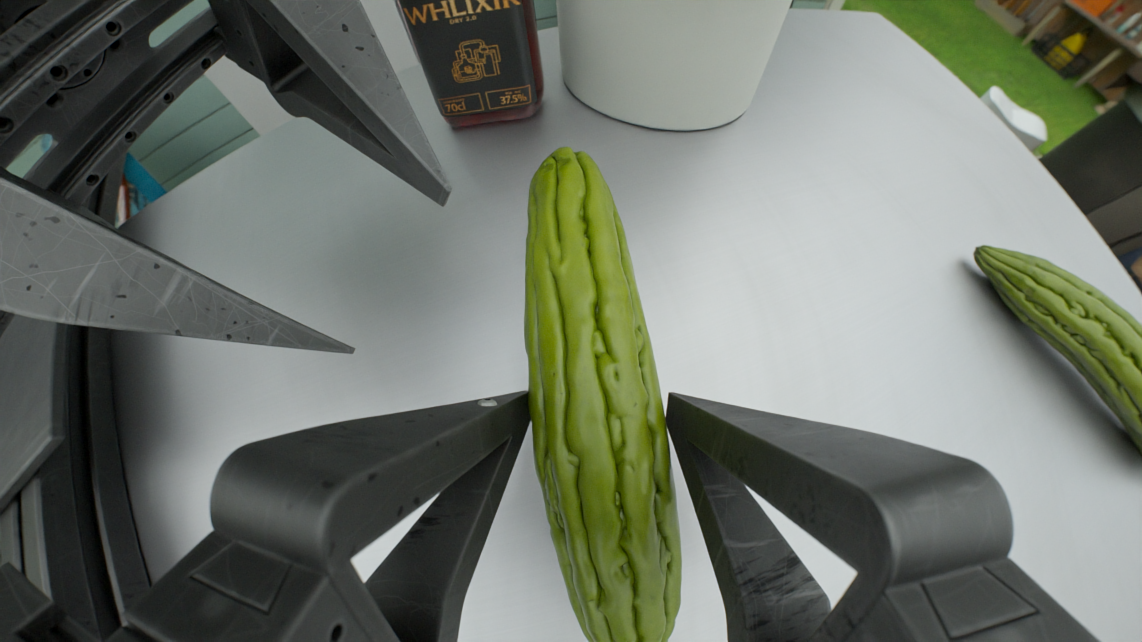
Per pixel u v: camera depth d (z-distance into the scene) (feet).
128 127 0.173
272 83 0.254
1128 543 0.233
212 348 0.441
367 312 0.445
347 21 0.191
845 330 0.400
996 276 0.378
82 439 0.337
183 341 0.450
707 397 0.385
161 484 0.363
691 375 0.395
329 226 0.504
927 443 0.337
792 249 0.445
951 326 0.388
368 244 0.484
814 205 0.470
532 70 0.464
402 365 0.417
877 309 0.406
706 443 0.232
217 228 0.535
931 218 0.456
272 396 0.409
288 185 0.551
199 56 0.202
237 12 0.174
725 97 0.467
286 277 0.476
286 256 0.491
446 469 0.176
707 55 0.391
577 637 0.300
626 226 0.467
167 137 3.190
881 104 0.565
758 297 0.423
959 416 0.343
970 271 0.417
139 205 2.465
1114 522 0.248
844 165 0.499
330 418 0.396
